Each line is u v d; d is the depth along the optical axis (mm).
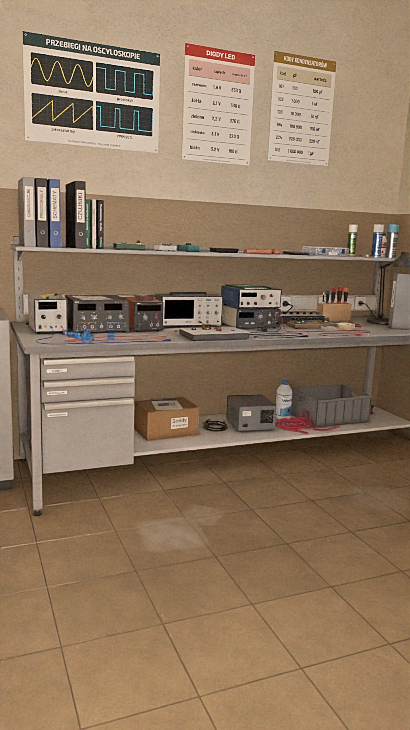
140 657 1778
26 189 2697
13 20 2824
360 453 3584
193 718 1562
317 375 3923
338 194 3695
